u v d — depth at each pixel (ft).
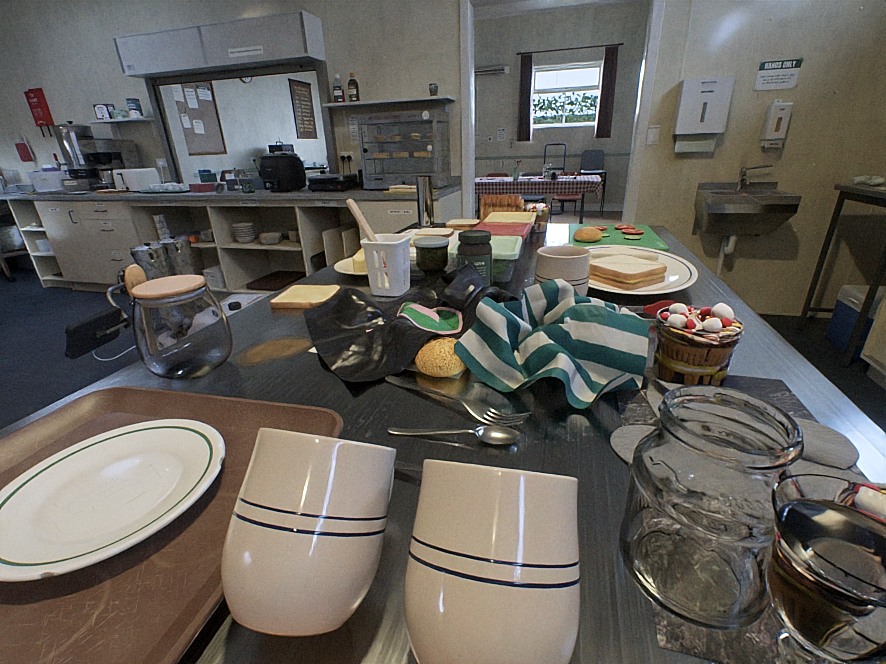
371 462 0.801
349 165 11.100
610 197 24.917
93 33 11.830
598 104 22.950
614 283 2.656
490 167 26.157
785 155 8.557
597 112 23.123
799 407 1.464
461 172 10.473
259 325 2.342
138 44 10.730
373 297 2.721
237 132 19.480
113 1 11.304
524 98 23.950
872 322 7.286
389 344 1.904
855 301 7.656
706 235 9.501
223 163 18.838
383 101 9.714
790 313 9.628
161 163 12.760
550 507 0.664
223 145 18.703
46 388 7.682
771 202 7.947
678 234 9.651
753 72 8.205
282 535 0.707
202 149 17.662
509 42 23.360
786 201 7.876
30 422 1.542
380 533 0.813
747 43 8.068
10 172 14.767
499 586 0.608
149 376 1.837
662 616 0.837
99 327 6.923
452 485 0.685
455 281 2.270
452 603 0.616
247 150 20.163
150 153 12.831
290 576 0.691
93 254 12.401
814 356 7.814
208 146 17.940
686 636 0.802
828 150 8.338
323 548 0.714
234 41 10.015
